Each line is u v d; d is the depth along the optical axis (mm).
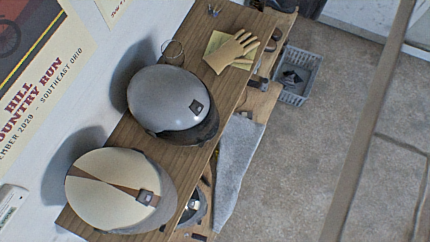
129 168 888
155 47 1231
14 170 785
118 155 915
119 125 1196
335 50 2986
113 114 1141
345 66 2923
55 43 731
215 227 1553
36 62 701
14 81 667
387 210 2461
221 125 1196
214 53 1294
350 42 3017
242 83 1261
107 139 1176
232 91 1248
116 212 853
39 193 924
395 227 2416
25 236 951
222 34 1345
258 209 2462
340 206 288
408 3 369
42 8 656
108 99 1064
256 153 2623
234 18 1376
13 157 759
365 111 344
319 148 2640
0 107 662
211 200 1617
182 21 1371
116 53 991
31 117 758
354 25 2959
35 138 807
